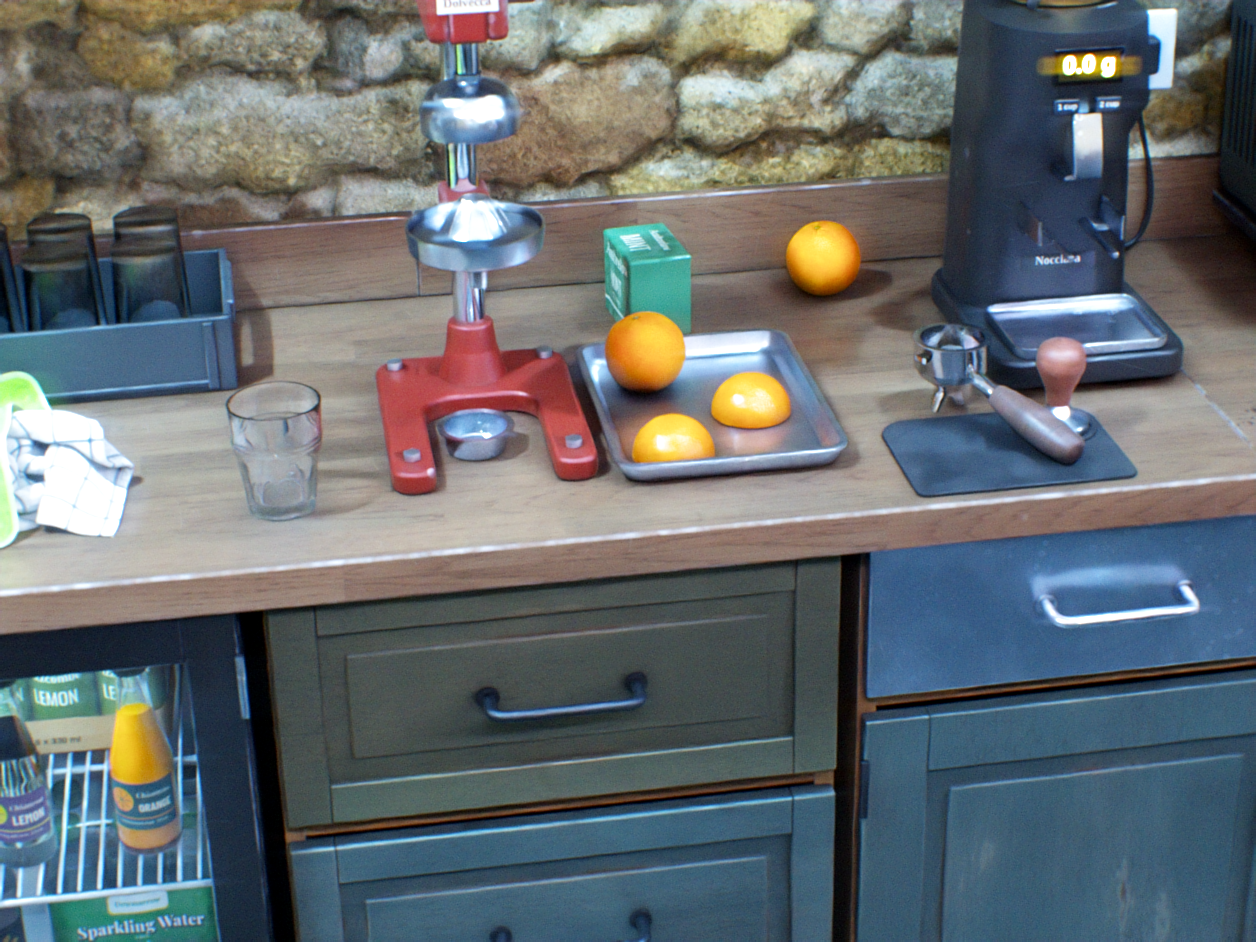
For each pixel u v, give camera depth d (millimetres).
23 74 2381
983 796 2214
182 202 2453
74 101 2392
